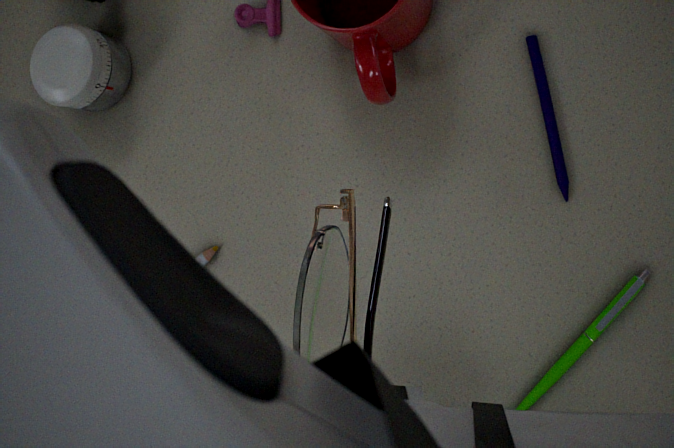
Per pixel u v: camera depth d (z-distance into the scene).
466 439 0.171
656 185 0.530
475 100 0.556
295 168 0.588
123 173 0.620
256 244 0.597
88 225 0.071
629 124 0.532
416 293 0.572
